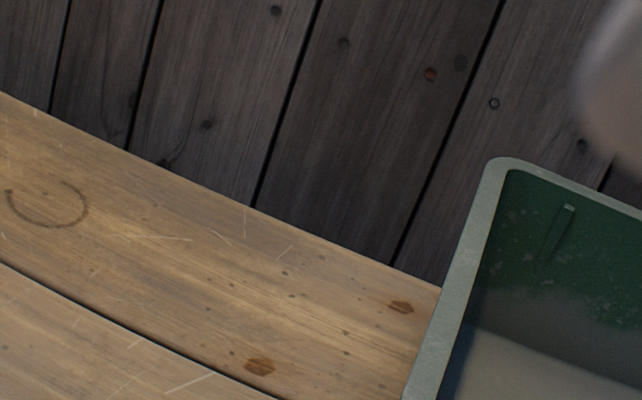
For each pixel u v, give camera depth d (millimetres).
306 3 763
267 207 844
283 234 748
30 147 739
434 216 797
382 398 601
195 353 586
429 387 405
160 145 851
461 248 526
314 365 612
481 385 634
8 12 847
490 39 729
